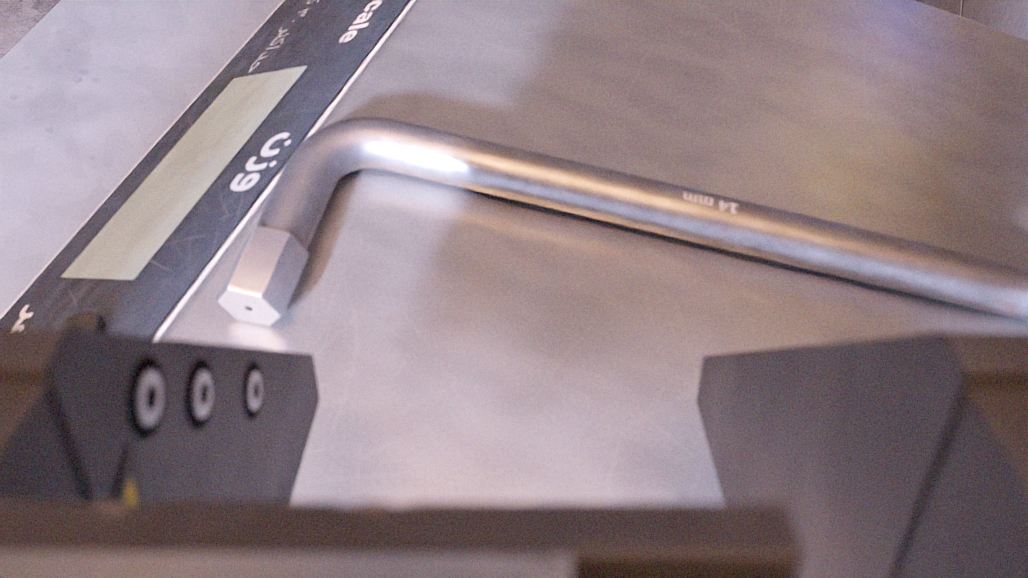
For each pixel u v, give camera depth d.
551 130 0.246
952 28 0.289
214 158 0.280
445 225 0.225
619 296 0.218
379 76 0.250
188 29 0.389
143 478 0.085
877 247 0.219
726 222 0.219
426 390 0.199
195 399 0.098
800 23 0.282
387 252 0.218
